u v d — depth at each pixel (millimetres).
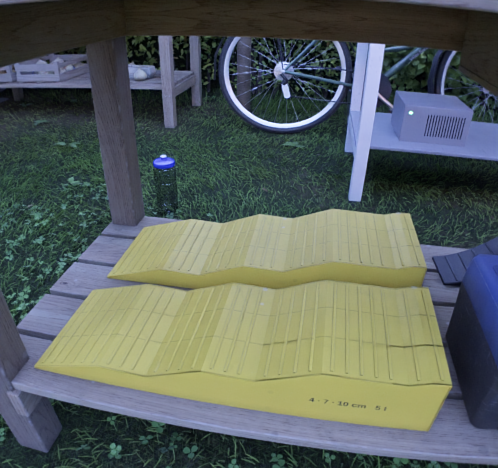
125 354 604
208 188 1679
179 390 575
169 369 570
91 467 667
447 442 519
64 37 610
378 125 1708
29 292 1097
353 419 544
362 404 524
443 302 775
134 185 967
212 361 559
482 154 1445
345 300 631
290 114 2639
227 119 2495
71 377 609
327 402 533
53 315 726
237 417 559
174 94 2308
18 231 1372
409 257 723
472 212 1539
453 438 523
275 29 753
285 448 730
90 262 881
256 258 776
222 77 2223
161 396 587
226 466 697
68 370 602
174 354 594
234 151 2050
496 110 2873
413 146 1491
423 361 519
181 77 2509
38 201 1552
